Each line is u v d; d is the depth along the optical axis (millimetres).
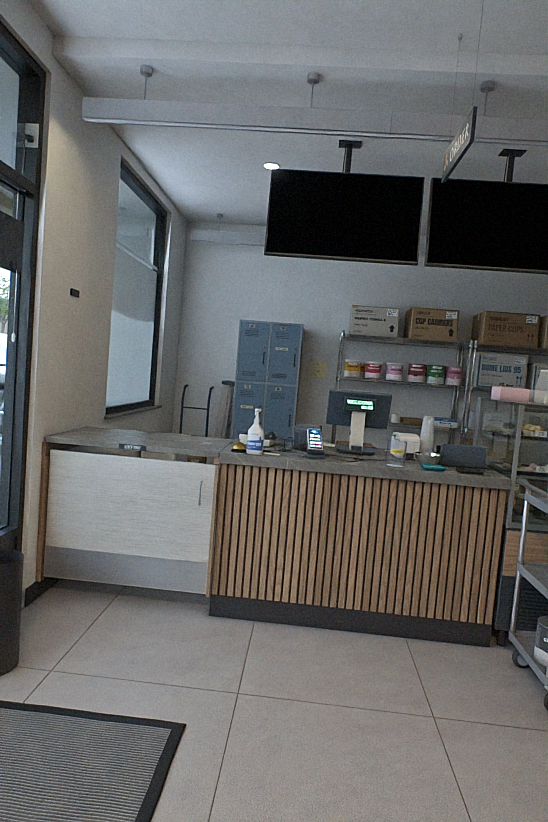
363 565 2901
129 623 2826
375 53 2604
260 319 5660
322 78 2736
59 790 1699
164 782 1766
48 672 2333
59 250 2960
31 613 2848
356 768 1909
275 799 1741
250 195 4664
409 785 1849
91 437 3045
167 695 2240
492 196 3386
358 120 2685
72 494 2985
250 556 2943
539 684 2558
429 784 1861
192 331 5719
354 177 3447
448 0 2238
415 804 1768
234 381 5593
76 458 2971
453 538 2858
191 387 5757
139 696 2218
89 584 3269
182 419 5598
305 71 2685
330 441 5686
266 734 2049
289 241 3448
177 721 2082
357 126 2687
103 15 2520
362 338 5574
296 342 5190
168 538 2961
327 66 2627
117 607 2997
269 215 3466
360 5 2311
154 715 2107
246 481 2919
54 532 3006
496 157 3499
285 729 2087
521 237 3359
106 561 2993
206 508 2936
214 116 2733
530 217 3363
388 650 2764
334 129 2696
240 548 2944
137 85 2956
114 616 2889
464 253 3375
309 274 5595
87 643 2595
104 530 2984
